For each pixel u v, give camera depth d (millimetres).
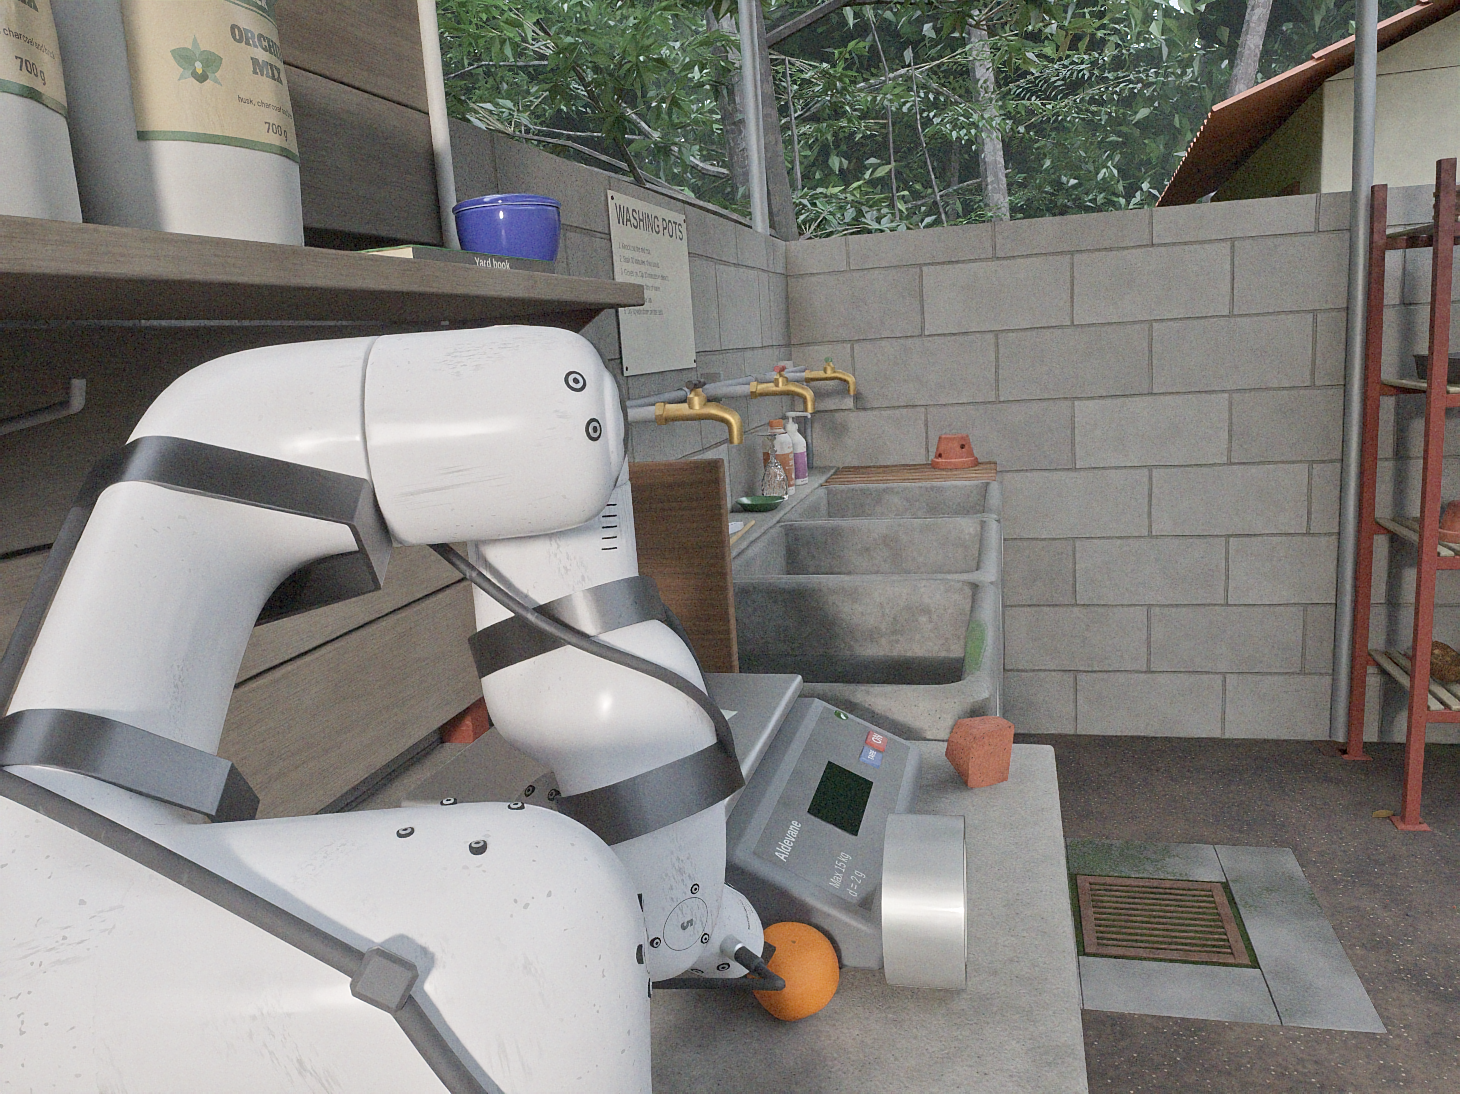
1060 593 3007
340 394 355
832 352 3042
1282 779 2676
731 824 713
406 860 241
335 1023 223
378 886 236
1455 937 1948
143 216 536
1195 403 2809
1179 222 2730
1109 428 2881
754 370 2620
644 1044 258
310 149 858
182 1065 221
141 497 322
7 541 589
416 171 1014
